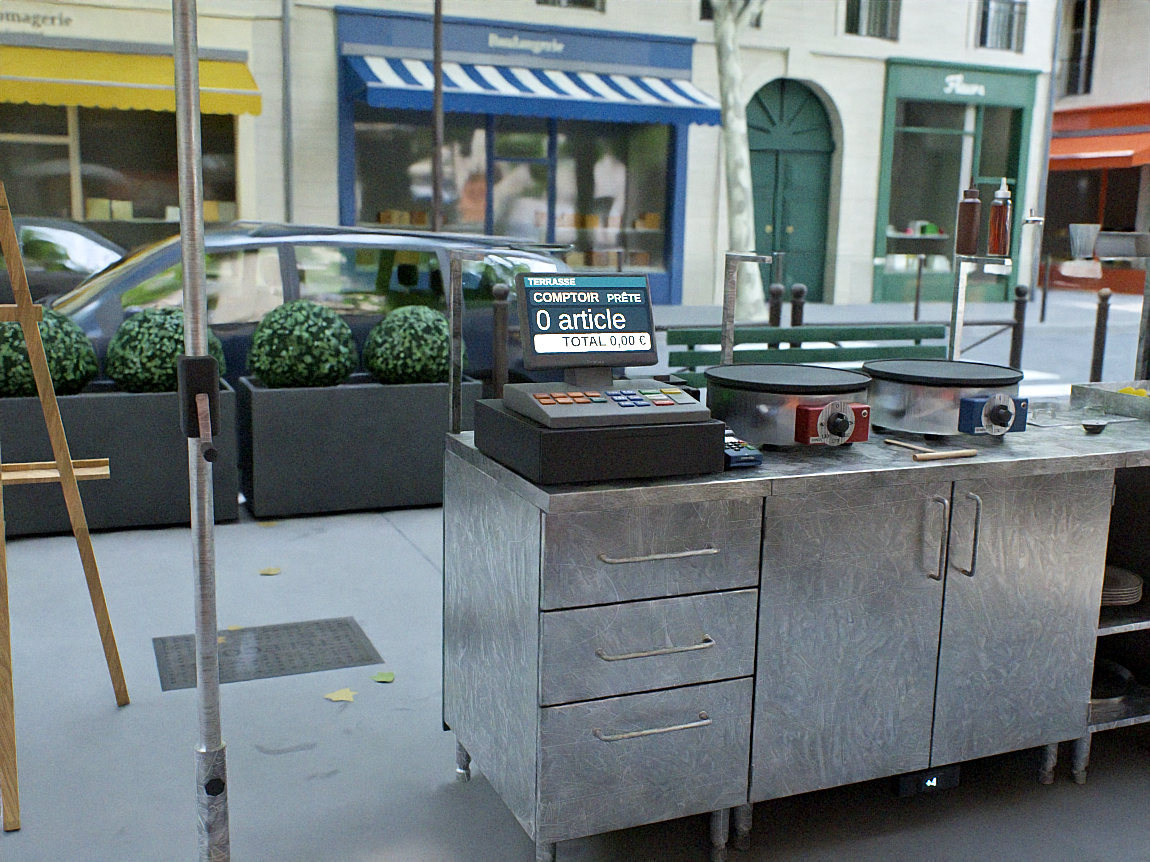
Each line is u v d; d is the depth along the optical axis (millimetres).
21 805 2838
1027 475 2761
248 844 2688
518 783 2505
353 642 3960
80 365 5109
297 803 2879
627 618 2403
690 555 2387
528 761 2440
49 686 3544
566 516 2307
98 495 5152
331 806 2868
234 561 4846
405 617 4223
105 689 3531
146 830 2738
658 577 2415
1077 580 2886
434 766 3089
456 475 2806
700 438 2429
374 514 5654
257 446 5385
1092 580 2906
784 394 2679
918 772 2795
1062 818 2894
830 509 2555
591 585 2356
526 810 2467
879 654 2681
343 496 5584
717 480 2414
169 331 5226
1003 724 2874
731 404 2750
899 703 2730
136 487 5209
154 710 3392
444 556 2936
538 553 2326
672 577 2428
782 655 2574
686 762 2524
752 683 2555
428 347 5654
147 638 3957
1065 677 2929
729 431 2632
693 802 2549
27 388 5011
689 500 2382
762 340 6319
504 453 2497
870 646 2666
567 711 2386
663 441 2396
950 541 2705
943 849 2737
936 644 2743
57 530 5112
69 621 4101
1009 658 2842
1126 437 3028
